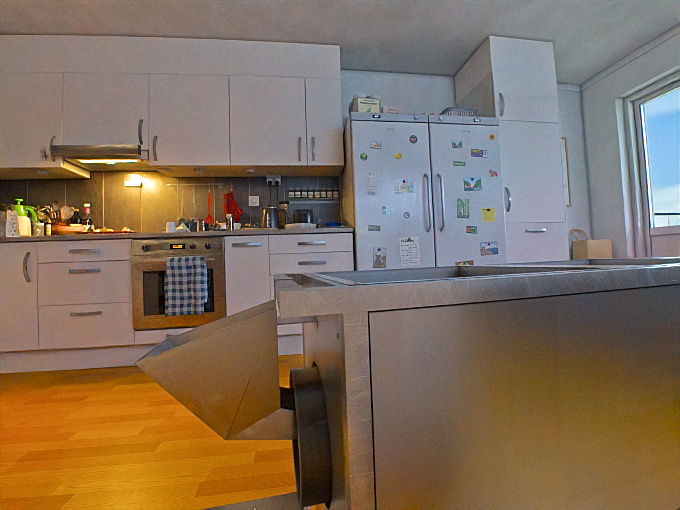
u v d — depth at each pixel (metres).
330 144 2.567
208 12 2.186
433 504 0.307
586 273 0.363
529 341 0.341
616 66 2.930
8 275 1.957
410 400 0.305
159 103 2.380
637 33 2.507
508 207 2.477
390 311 0.304
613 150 3.025
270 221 2.487
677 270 0.402
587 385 0.358
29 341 1.962
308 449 0.395
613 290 0.378
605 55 2.809
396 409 0.301
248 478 0.960
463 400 0.319
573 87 3.326
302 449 0.394
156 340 2.080
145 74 2.372
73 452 1.105
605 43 2.639
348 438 0.289
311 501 0.406
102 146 2.195
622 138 2.975
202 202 2.723
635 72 2.770
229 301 2.159
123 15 2.156
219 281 2.133
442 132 2.385
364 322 0.297
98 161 2.343
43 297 1.984
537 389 0.341
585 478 0.353
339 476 0.344
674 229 2.658
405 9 2.241
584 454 0.354
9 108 2.218
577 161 3.312
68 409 1.458
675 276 0.401
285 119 2.520
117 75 2.341
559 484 0.344
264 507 0.552
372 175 2.291
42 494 0.886
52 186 2.546
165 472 0.993
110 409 1.456
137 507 0.842
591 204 3.295
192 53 2.431
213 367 0.405
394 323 0.304
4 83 2.217
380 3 2.179
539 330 0.344
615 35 2.536
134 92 2.355
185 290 2.027
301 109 2.542
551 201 2.560
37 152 2.239
